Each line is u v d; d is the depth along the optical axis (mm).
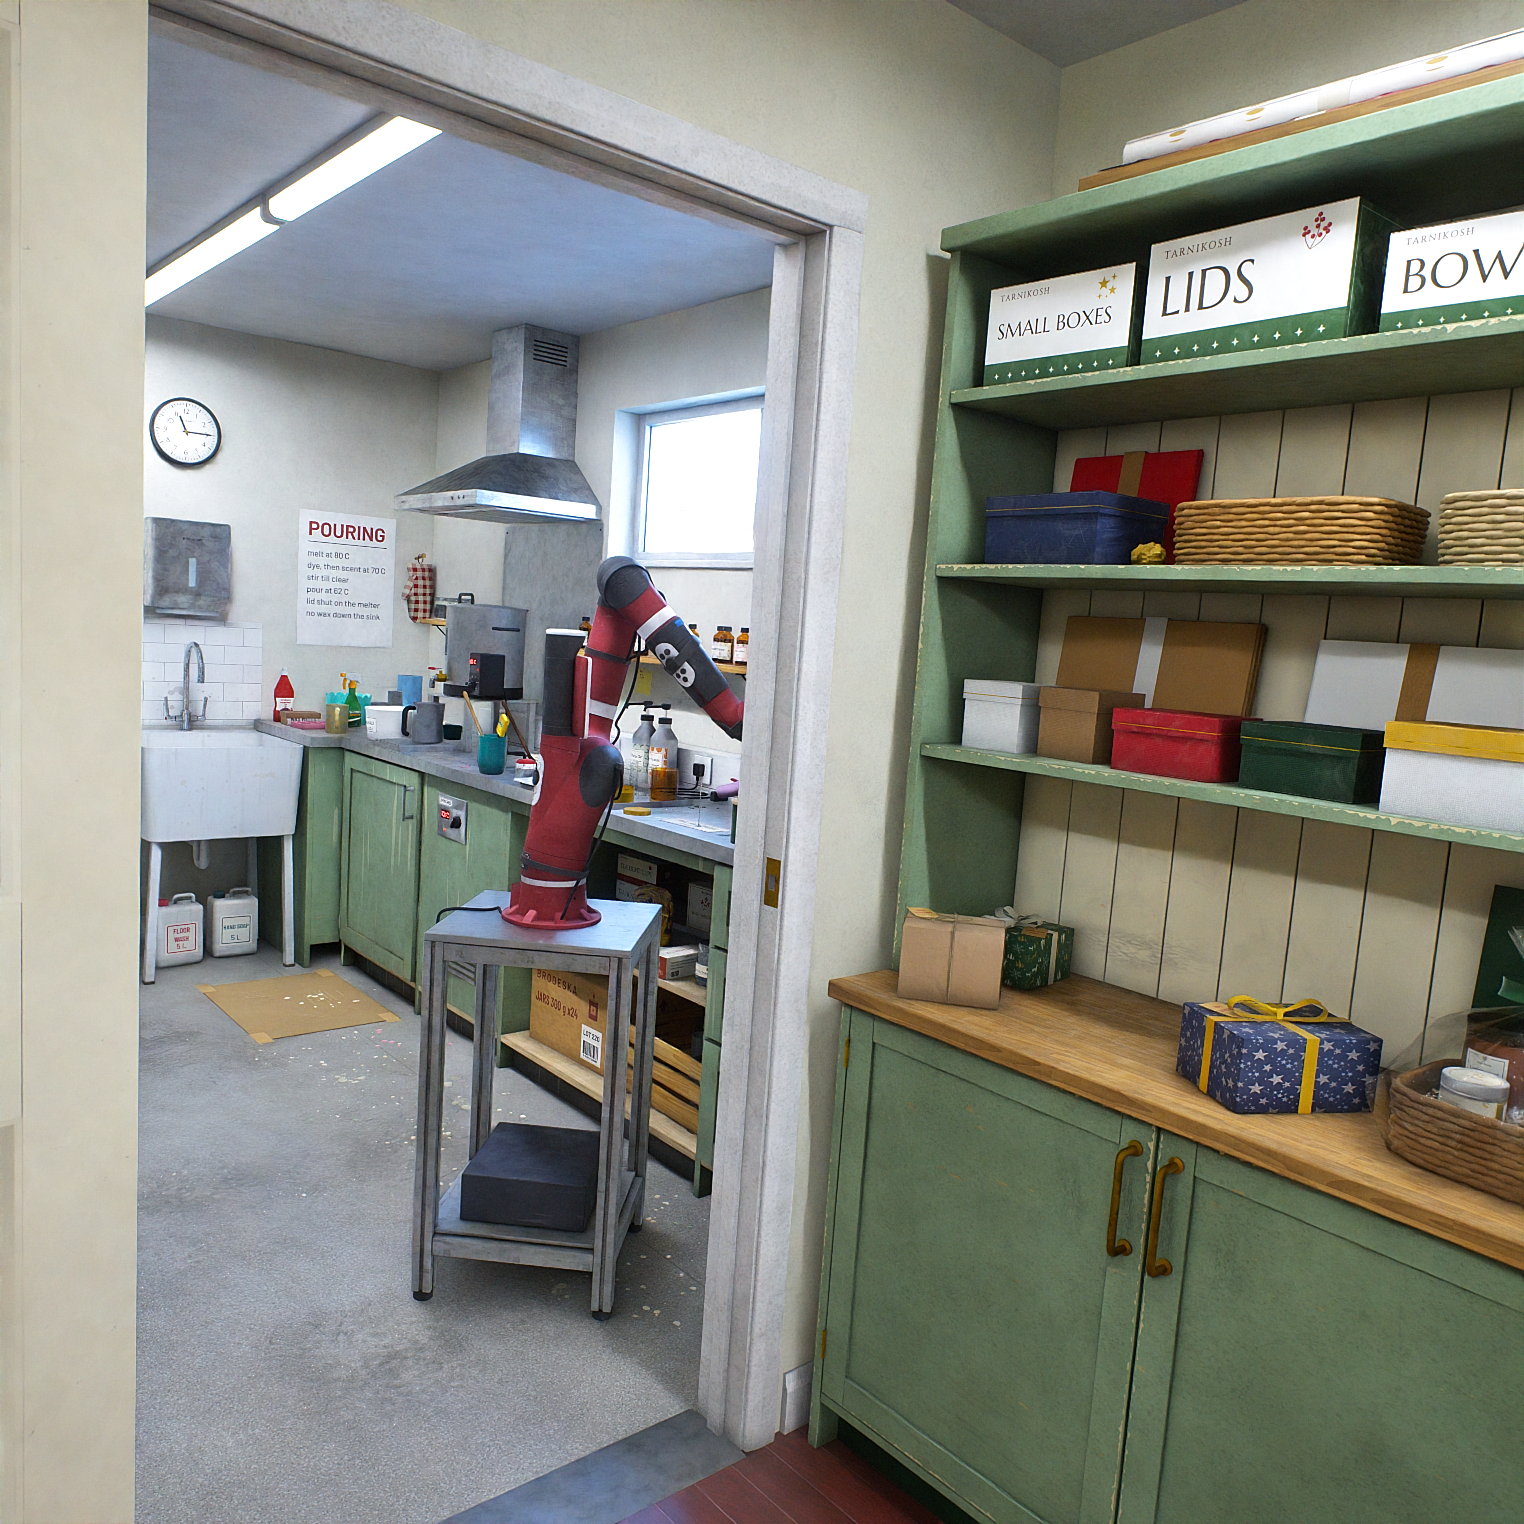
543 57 1539
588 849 2555
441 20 1450
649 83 1642
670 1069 3212
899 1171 1967
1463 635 1681
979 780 2172
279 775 4541
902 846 2091
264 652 5041
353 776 4593
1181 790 1692
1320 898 1841
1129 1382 1643
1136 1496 1637
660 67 1649
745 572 3799
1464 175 1535
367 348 4971
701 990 3071
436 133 2494
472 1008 3922
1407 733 1486
